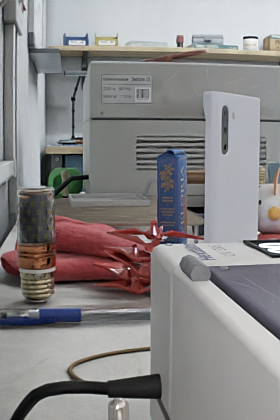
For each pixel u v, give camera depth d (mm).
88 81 1023
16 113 994
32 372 320
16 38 980
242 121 427
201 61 2814
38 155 2070
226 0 2796
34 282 451
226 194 413
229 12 2804
